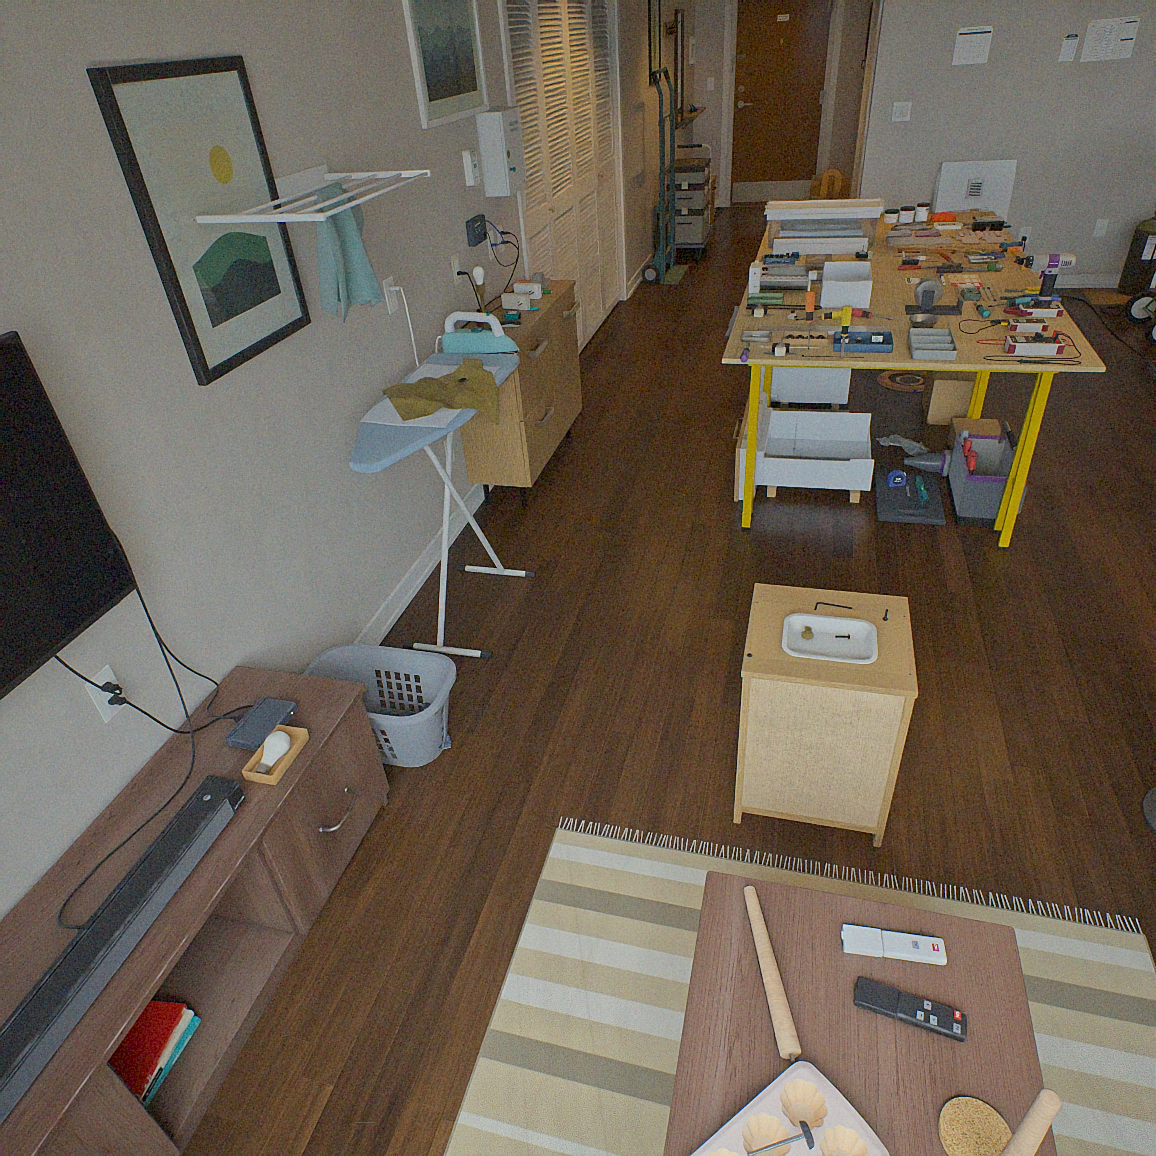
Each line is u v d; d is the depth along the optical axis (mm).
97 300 1683
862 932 1433
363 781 2139
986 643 2723
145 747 1928
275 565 2348
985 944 1419
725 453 4031
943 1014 1310
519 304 3533
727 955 1434
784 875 2042
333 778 1990
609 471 3956
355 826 2121
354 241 2173
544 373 3604
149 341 1824
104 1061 1347
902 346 2854
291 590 2435
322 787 1945
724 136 8712
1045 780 2238
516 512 3684
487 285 3672
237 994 1809
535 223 4300
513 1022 1787
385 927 2006
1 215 1471
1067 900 1942
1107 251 5662
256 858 1764
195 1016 1775
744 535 3388
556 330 3715
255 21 2060
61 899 1599
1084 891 1958
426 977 1892
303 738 1896
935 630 2797
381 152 2696
